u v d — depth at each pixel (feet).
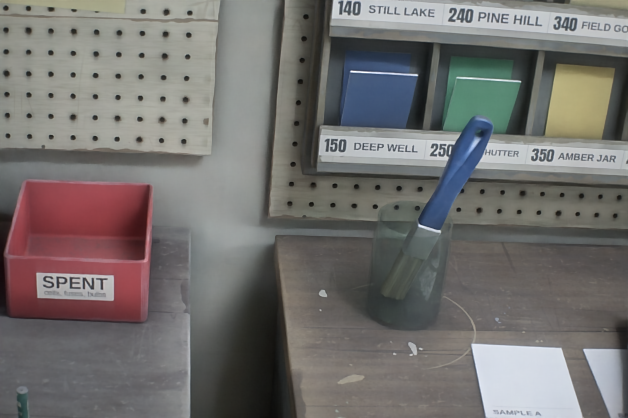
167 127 4.397
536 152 4.394
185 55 4.282
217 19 4.211
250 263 4.769
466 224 4.719
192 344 4.935
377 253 4.597
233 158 4.540
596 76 4.350
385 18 4.093
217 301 4.842
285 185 4.569
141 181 4.554
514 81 4.168
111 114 4.352
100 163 4.502
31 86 4.269
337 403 3.760
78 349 3.883
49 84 4.272
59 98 4.303
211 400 5.083
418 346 4.073
